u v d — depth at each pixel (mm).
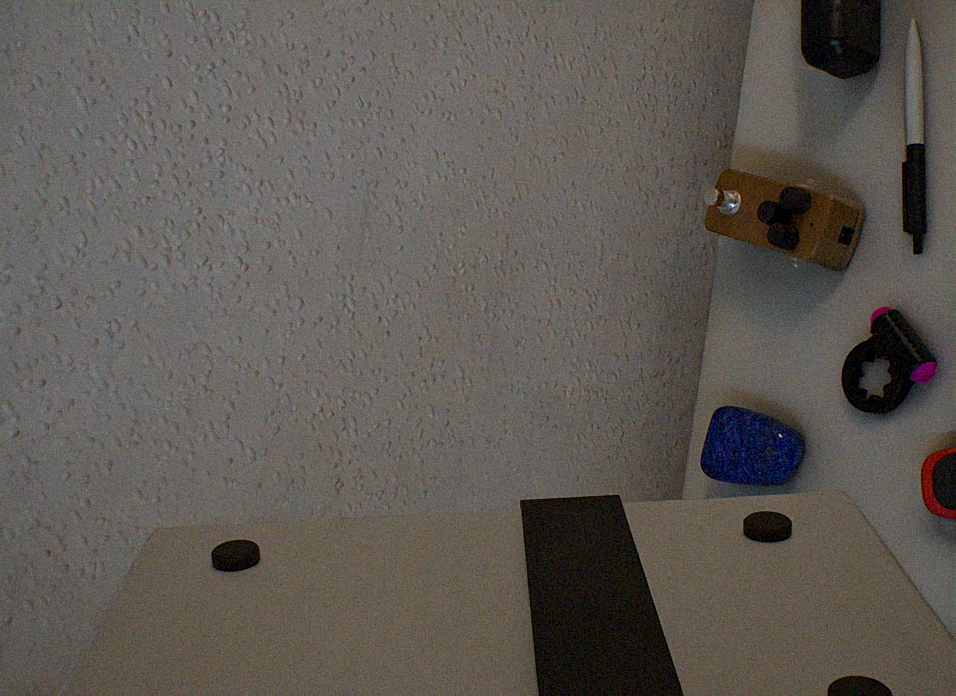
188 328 637
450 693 130
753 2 842
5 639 589
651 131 834
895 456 712
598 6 798
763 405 787
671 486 867
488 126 749
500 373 766
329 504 695
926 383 704
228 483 656
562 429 800
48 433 595
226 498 656
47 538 598
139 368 622
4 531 585
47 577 599
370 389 708
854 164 761
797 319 777
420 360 728
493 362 762
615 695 120
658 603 146
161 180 623
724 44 874
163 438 632
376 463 713
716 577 151
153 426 628
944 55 725
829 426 748
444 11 724
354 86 689
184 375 637
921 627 137
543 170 778
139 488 625
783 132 806
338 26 681
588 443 815
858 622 139
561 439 800
